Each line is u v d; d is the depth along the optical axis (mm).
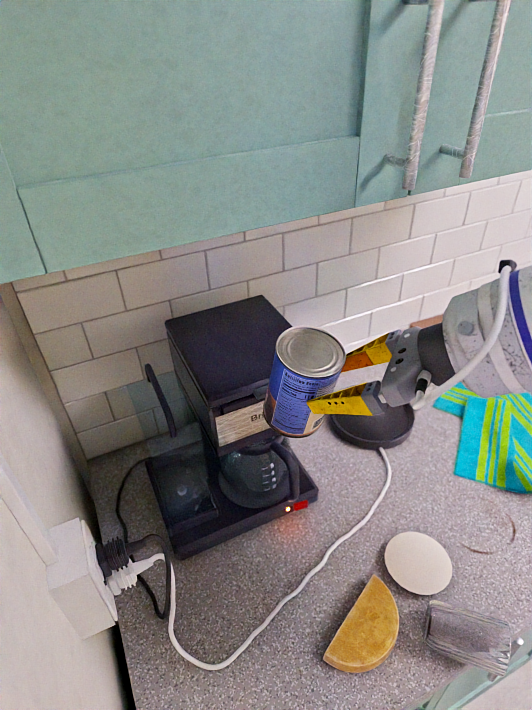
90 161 357
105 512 832
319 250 893
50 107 327
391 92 426
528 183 1047
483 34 435
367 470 888
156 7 322
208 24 341
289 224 831
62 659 421
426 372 403
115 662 673
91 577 463
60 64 316
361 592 705
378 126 440
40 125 330
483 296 362
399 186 490
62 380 804
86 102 335
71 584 454
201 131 380
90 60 322
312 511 820
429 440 943
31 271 375
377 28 389
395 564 719
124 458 931
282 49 373
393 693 601
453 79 447
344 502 833
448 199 967
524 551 749
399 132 454
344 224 885
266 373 616
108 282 743
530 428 952
